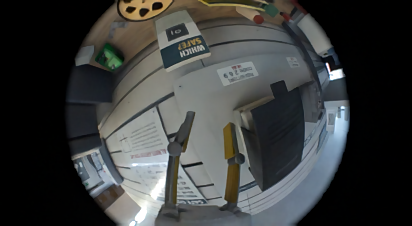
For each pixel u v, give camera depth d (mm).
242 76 166
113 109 231
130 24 63
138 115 208
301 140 70
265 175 77
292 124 72
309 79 143
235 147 104
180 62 135
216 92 171
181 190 200
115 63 130
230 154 102
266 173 77
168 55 131
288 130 74
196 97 174
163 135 196
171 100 198
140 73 203
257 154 86
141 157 205
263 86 164
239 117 136
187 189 198
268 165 76
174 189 50
